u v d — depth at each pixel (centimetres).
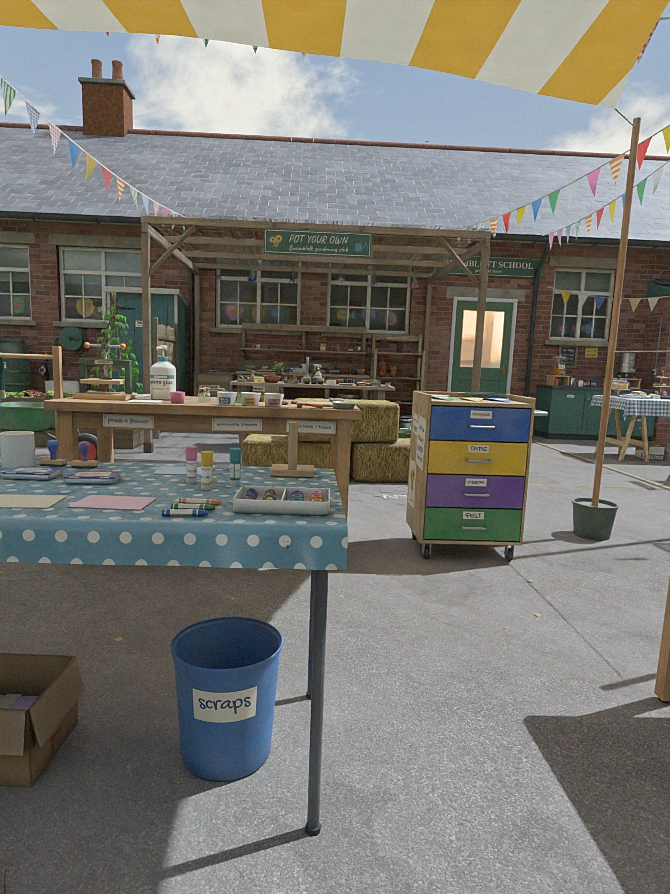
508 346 892.9
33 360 870.7
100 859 116.7
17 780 135.0
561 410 853.4
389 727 162.5
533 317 878.0
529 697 179.9
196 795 134.7
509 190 986.8
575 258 874.9
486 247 590.1
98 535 107.4
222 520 111.2
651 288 875.6
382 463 494.9
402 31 252.0
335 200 905.3
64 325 859.6
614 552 328.4
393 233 586.9
